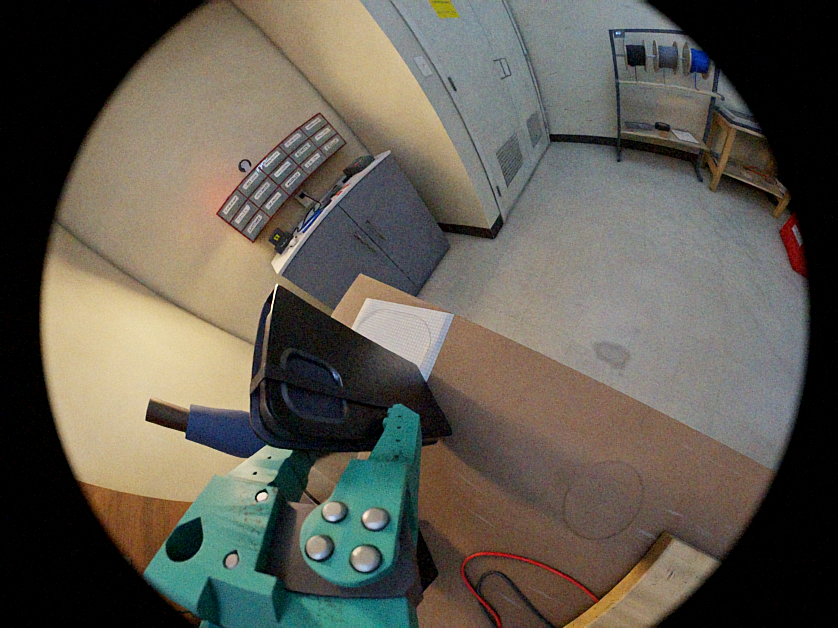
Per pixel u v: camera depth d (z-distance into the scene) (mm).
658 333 636
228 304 948
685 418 409
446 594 83
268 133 716
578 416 123
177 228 571
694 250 585
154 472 145
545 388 147
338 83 669
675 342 563
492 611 58
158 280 560
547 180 1440
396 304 272
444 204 1401
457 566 98
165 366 396
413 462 62
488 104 885
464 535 114
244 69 381
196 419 150
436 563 106
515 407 152
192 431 139
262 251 1015
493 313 1187
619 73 542
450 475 148
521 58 854
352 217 976
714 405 324
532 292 1116
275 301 88
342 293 1104
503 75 839
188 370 497
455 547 110
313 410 71
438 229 1429
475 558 98
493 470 135
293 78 601
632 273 817
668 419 79
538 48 760
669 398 498
